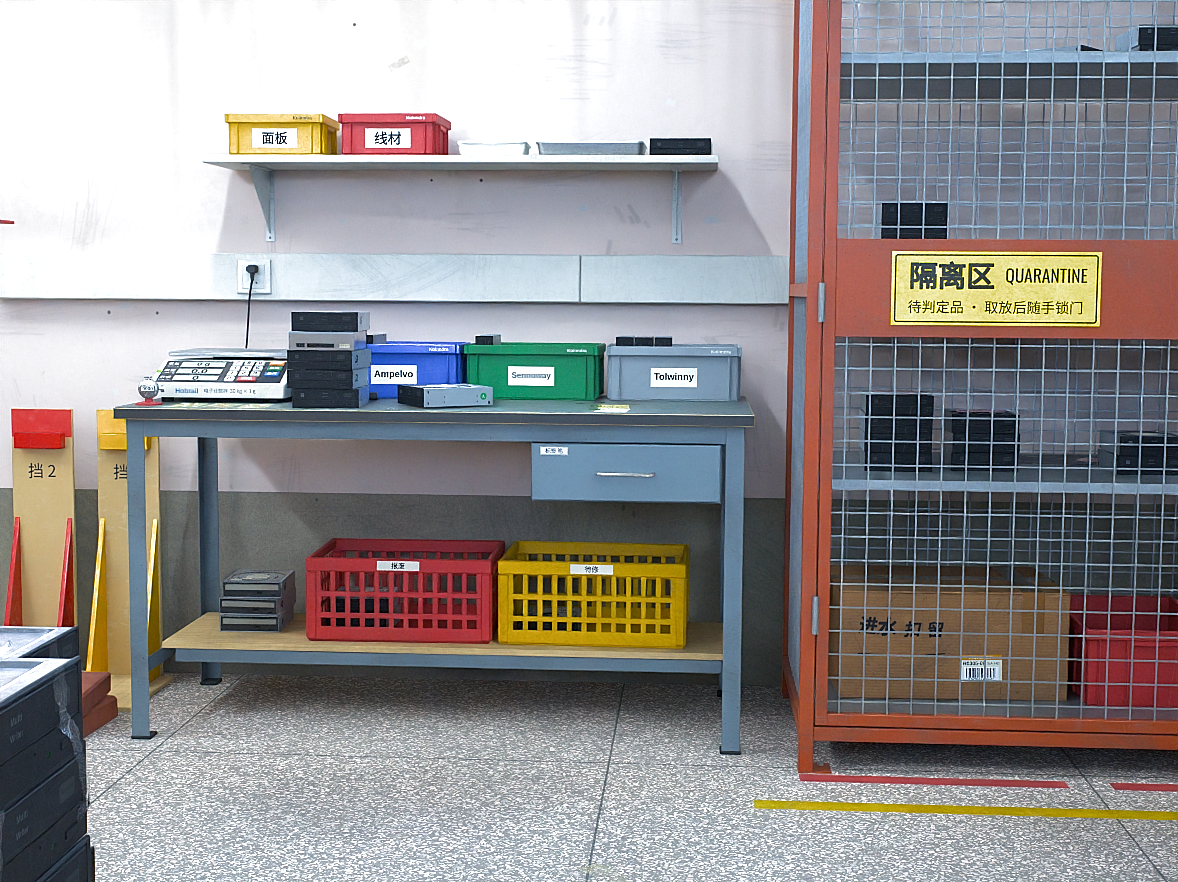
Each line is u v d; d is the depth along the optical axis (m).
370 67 4.119
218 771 3.419
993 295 3.314
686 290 4.070
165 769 3.431
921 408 3.549
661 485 3.514
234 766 3.456
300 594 4.250
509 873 2.834
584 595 3.797
